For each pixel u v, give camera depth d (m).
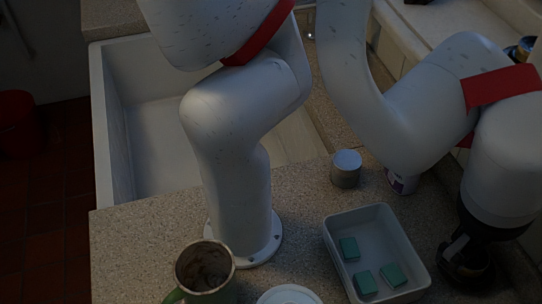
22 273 1.712
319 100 0.967
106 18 1.195
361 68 0.352
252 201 0.619
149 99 1.344
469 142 0.450
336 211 0.779
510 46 0.747
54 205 1.917
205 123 0.503
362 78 0.353
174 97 1.362
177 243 0.744
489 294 0.676
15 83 2.216
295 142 1.076
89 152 2.113
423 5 0.863
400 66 0.876
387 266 0.689
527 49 0.702
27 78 2.216
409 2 0.858
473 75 0.378
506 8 0.812
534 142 0.340
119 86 1.285
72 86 2.316
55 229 1.838
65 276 1.700
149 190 1.136
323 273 0.704
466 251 0.537
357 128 0.395
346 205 0.787
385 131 0.369
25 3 1.967
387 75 0.923
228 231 0.666
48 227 1.845
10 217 1.881
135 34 1.212
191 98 0.513
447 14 0.841
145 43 1.216
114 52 1.209
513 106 0.357
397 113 0.373
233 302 0.648
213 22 0.469
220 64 1.329
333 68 0.370
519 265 0.656
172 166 1.186
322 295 0.680
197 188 0.818
